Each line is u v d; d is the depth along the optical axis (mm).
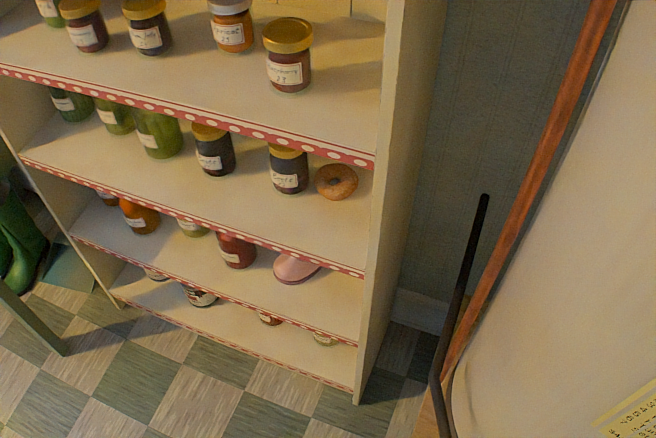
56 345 1612
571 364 556
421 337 1700
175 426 1533
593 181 463
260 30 874
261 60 821
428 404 1173
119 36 884
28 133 1154
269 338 1561
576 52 452
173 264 1324
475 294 827
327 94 765
